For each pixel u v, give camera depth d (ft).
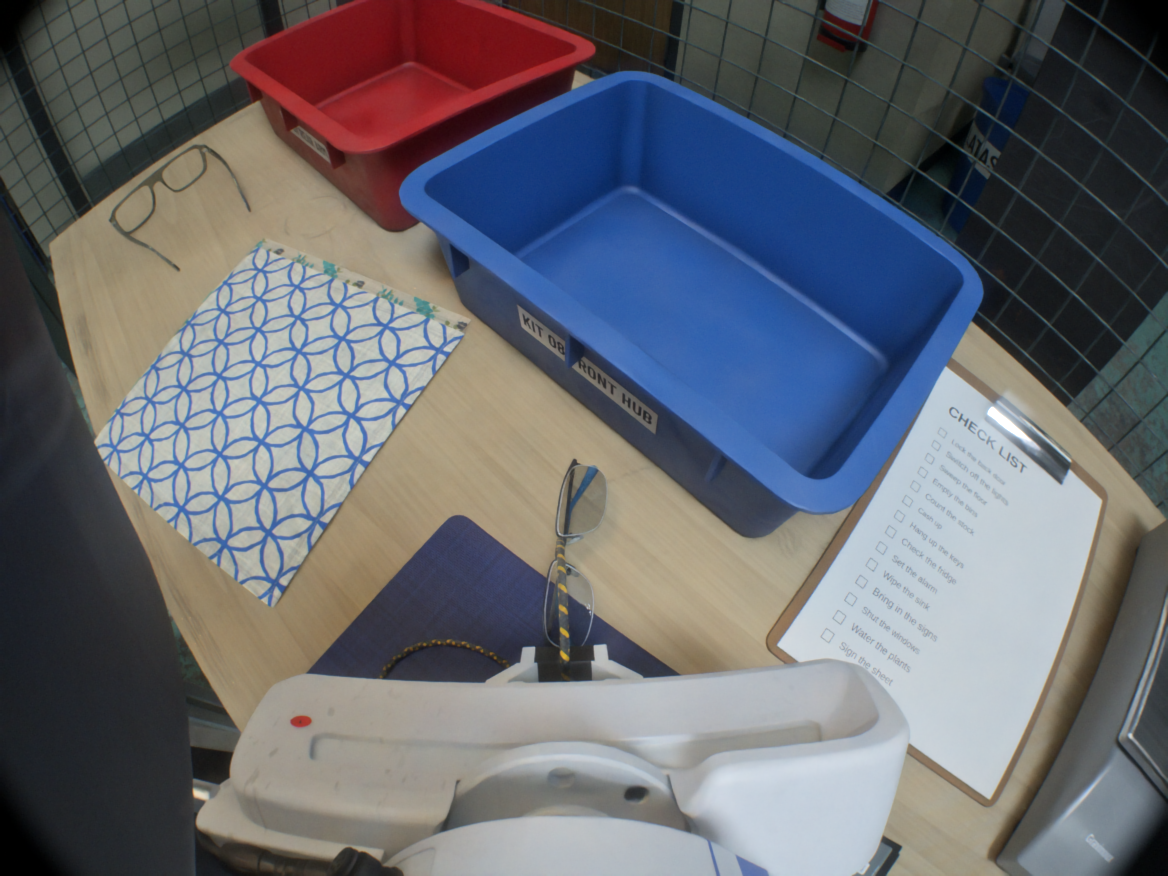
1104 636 1.212
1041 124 1.350
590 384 1.381
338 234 1.807
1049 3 5.478
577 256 1.755
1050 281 1.652
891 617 1.254
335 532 1.327
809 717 0.531
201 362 1.532
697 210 1.808
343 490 1.368
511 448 1.454
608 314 1.649
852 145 5.889
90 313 1.645
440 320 1.624
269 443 1.419
